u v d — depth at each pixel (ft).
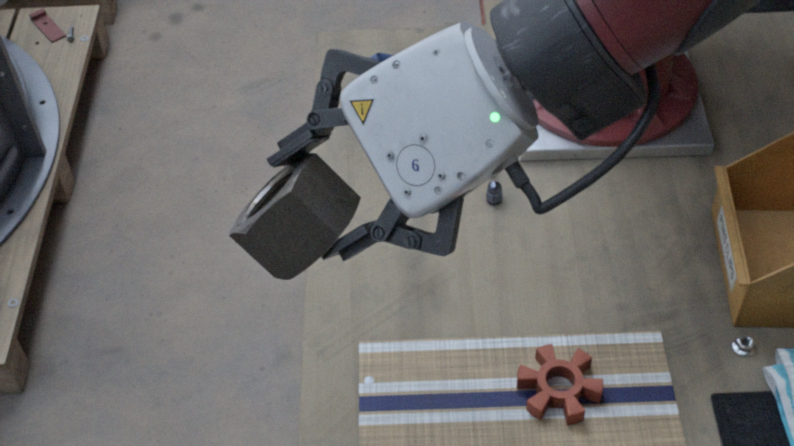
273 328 7.051
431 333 3.386
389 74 2.231
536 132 2.255
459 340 3.355
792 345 3.300
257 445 6.478
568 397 3.134
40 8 8.858
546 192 3.765
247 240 2.355
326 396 3.247
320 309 3.466
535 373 3.193
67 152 8.236
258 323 7.083
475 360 3.303
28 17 8.784
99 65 8.911
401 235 2.313
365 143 2.275
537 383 3.187
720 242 3.530
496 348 3.330
